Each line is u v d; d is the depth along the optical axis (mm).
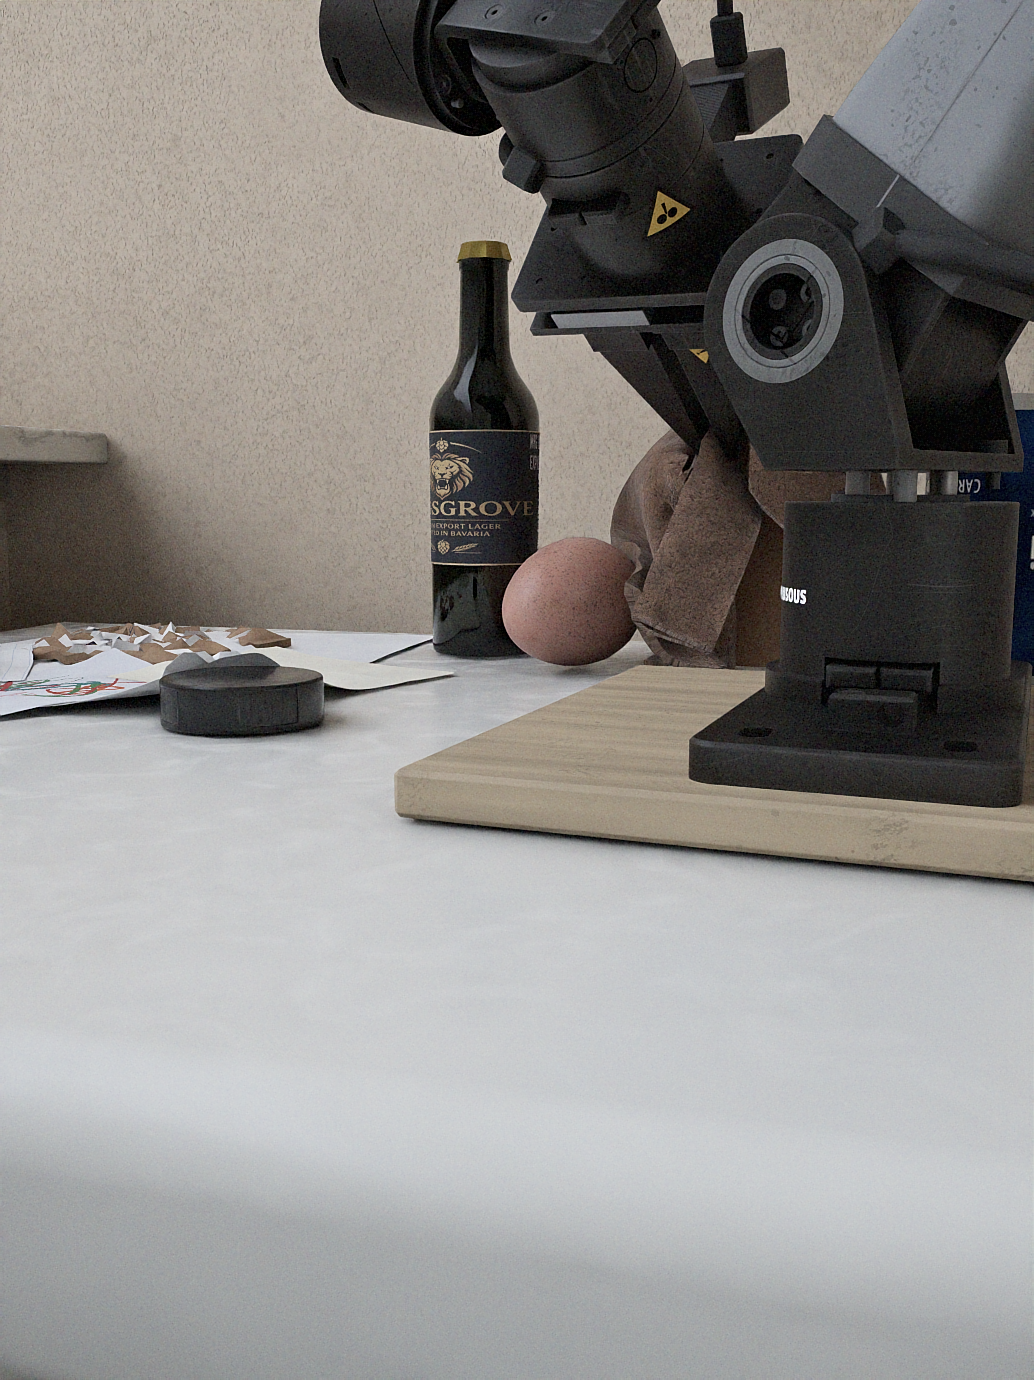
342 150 838
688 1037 198
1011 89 313
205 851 300
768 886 274
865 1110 175
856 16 742
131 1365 188
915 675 343
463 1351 172
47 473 932
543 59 408
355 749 420
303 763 398
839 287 337
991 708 351
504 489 632
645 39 415
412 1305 173
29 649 625
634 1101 177
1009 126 315
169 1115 185
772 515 548
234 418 885
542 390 823
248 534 894
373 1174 175
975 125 320
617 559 595
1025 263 316
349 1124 179
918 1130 169
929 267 331
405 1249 173
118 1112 187
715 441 561
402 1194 173
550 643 580
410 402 849
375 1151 176
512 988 218
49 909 259
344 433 864
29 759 404
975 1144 166
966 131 322
